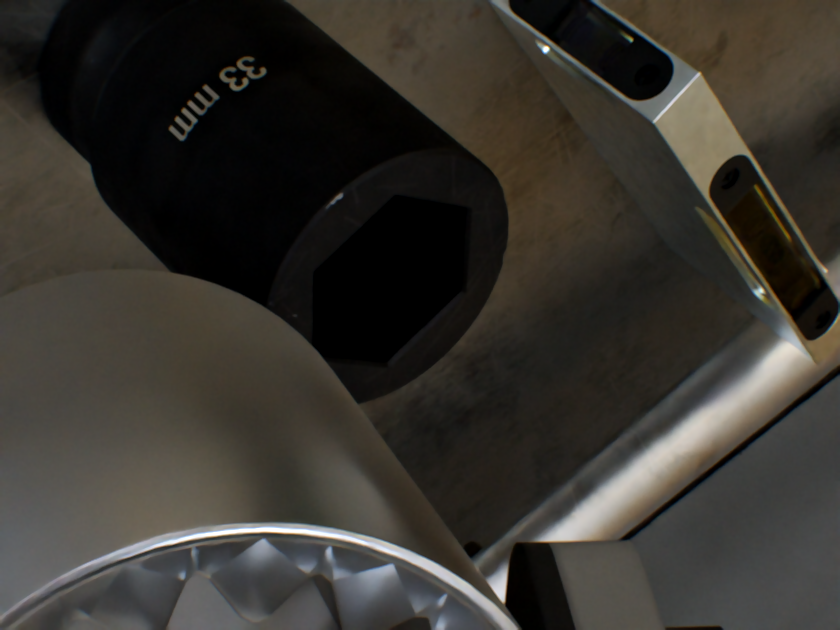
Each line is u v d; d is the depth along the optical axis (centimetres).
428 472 57.6
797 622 62.7
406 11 47.4
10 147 42.8
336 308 40.4
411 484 11.7
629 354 60.4
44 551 9.8
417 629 10.3
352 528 9.8
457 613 10.2
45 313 13.0
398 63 48.2
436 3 47.9
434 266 40.0
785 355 57.8
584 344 58.8
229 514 9.7
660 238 58.2
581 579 11.9
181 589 9.8
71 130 42.0
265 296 36.4
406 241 40.5
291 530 9.7
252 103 37.8
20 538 10.0
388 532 10.0
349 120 37.2
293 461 10.6
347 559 9.9
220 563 9.8
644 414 57.5
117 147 39.6
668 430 56.9
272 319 13.8
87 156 41.8
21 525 10.2
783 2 55.7
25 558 9.8
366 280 40.4
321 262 36.6
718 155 47.1
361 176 36.1
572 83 48.9
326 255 36.5
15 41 41.4
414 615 10.1
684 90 45.1
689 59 54.6
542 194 54.0
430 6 47.8
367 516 10.1
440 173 37.1
